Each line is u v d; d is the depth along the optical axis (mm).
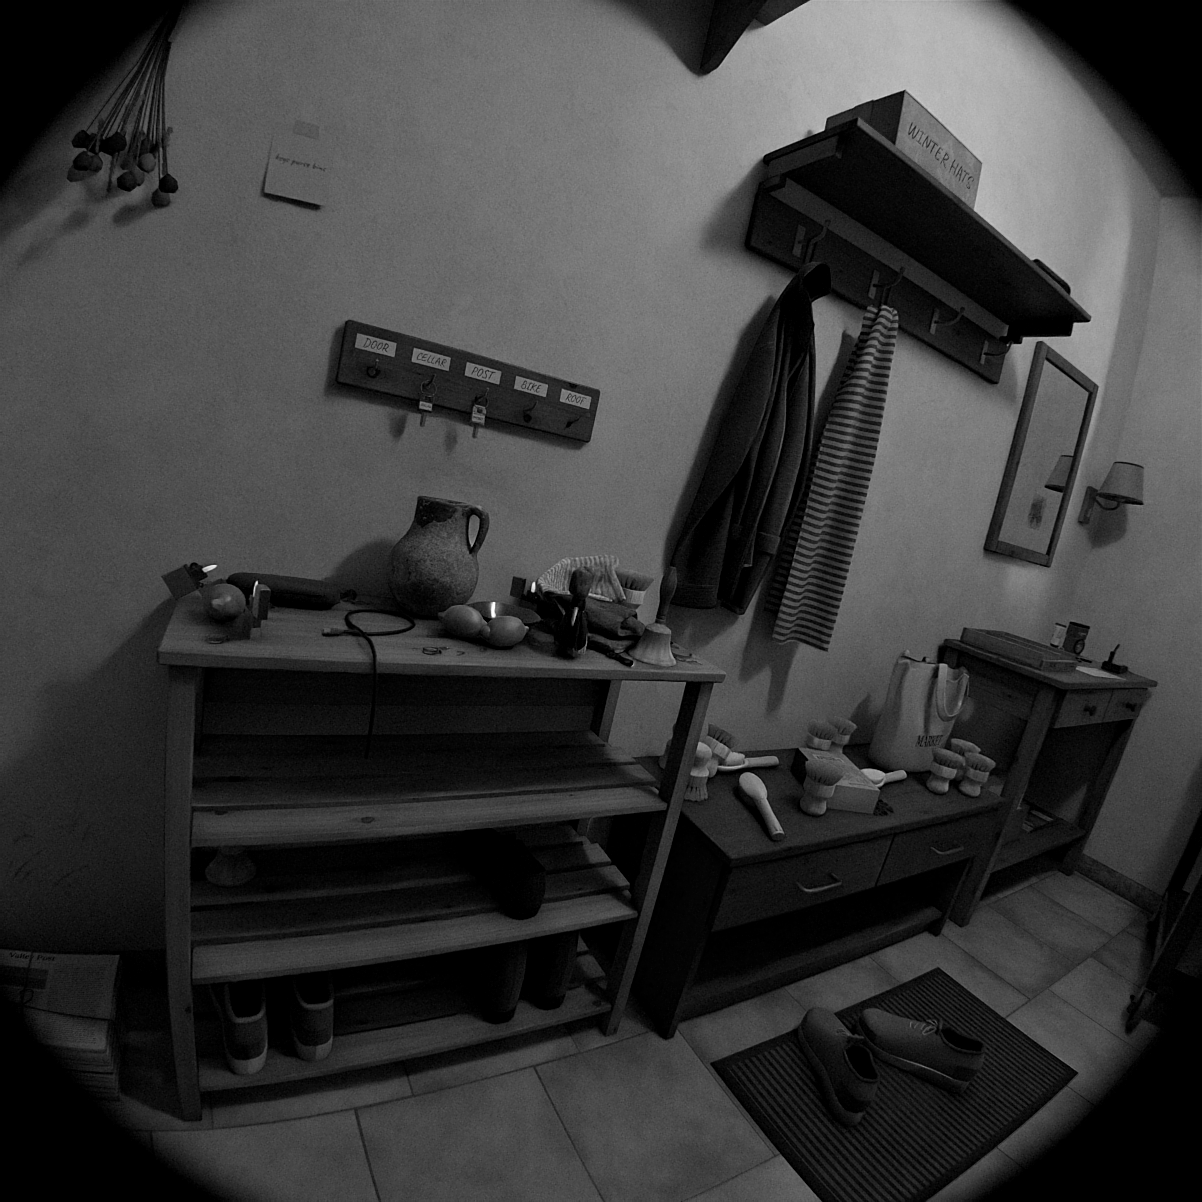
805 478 1339
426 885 1090
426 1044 1006
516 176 1008
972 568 1944
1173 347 2100
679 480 1323
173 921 738
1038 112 1596
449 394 1038
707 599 1335
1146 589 2166
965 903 1781
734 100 1151
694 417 1299
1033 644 1962
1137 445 2221
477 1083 1036
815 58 1208
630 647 1063
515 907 1051
